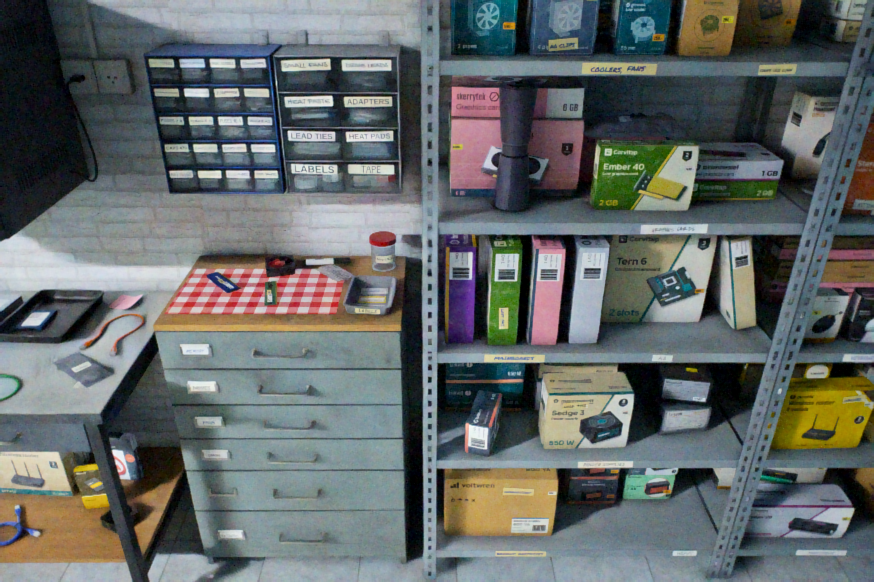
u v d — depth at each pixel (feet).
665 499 7.322
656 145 5.063
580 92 5.171
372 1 5.712
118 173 6.399
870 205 5.196
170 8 5.725
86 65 5.842
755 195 5.479
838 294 5.589
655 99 6.115
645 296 5.937
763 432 6.037
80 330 6.272
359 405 6.018
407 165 6.385
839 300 5.588
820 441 6.290
